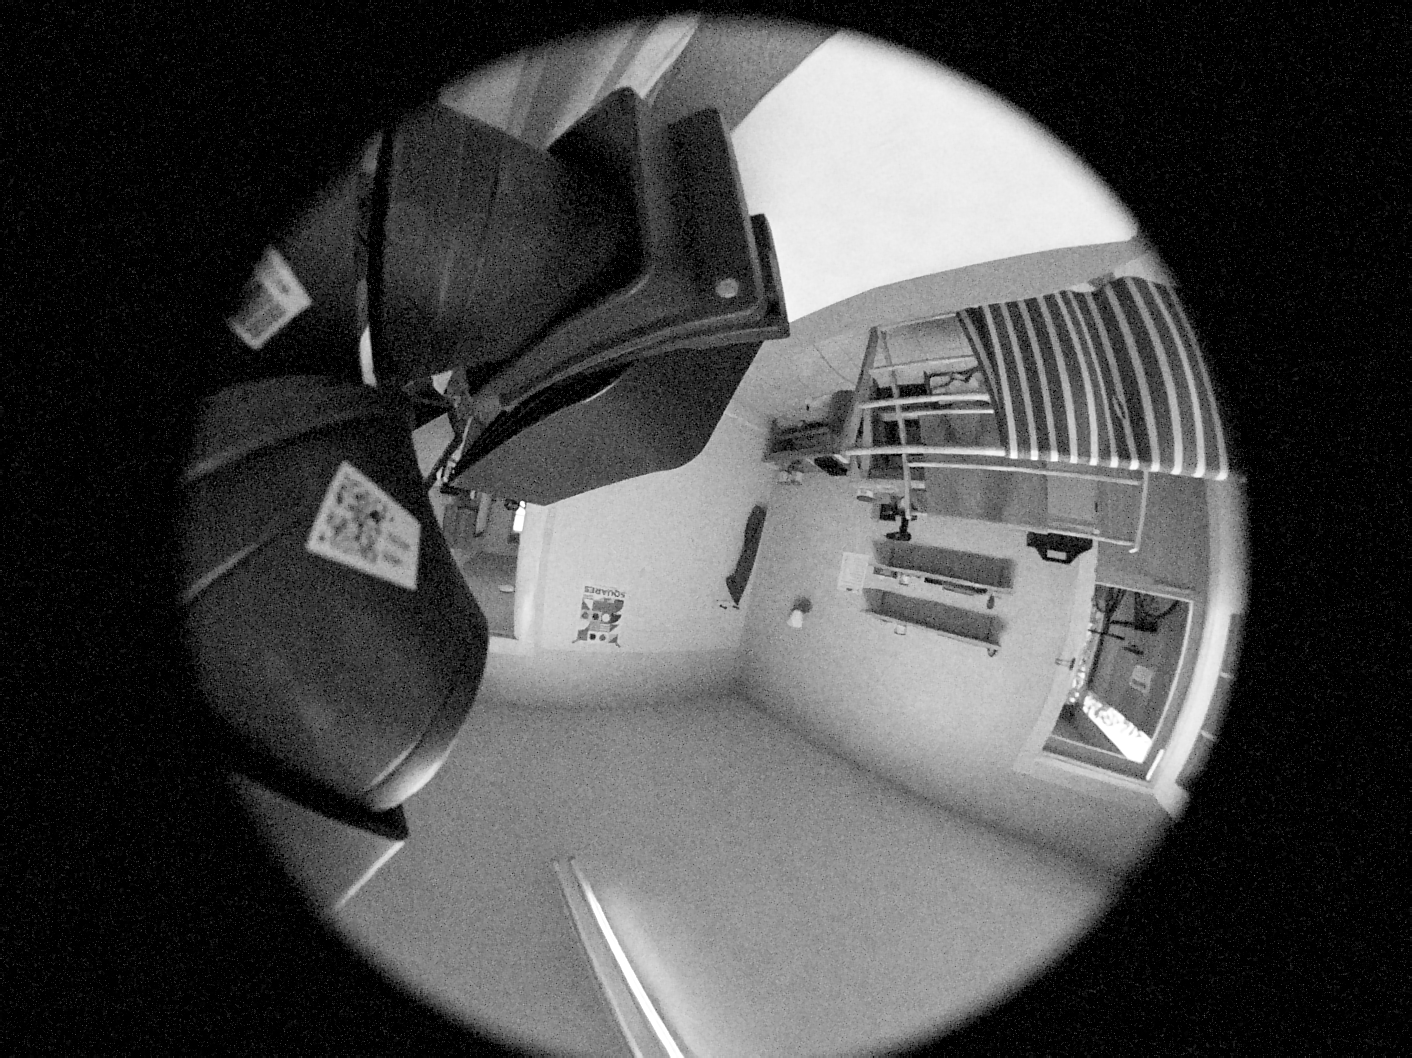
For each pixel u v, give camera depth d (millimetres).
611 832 752
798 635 2181
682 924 333
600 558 1732
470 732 968
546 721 1434
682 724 1899
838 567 1990
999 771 611
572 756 1208
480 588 3434
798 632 2187
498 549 6450
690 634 2214
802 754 1639
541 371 63
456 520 3471
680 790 1174
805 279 210
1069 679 453
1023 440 164
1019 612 838
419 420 87
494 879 265
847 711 1664
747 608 2535
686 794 1148
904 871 448
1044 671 611
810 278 206
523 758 1012
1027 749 521
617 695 1895
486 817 520
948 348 757
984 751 755
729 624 2437
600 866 537
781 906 420
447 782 558
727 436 2166
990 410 350
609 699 1858
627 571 1852
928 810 810
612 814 871
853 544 1910
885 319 229
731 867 652
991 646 855
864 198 73
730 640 2472
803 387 1700
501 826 520
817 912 361
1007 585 934
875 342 500
